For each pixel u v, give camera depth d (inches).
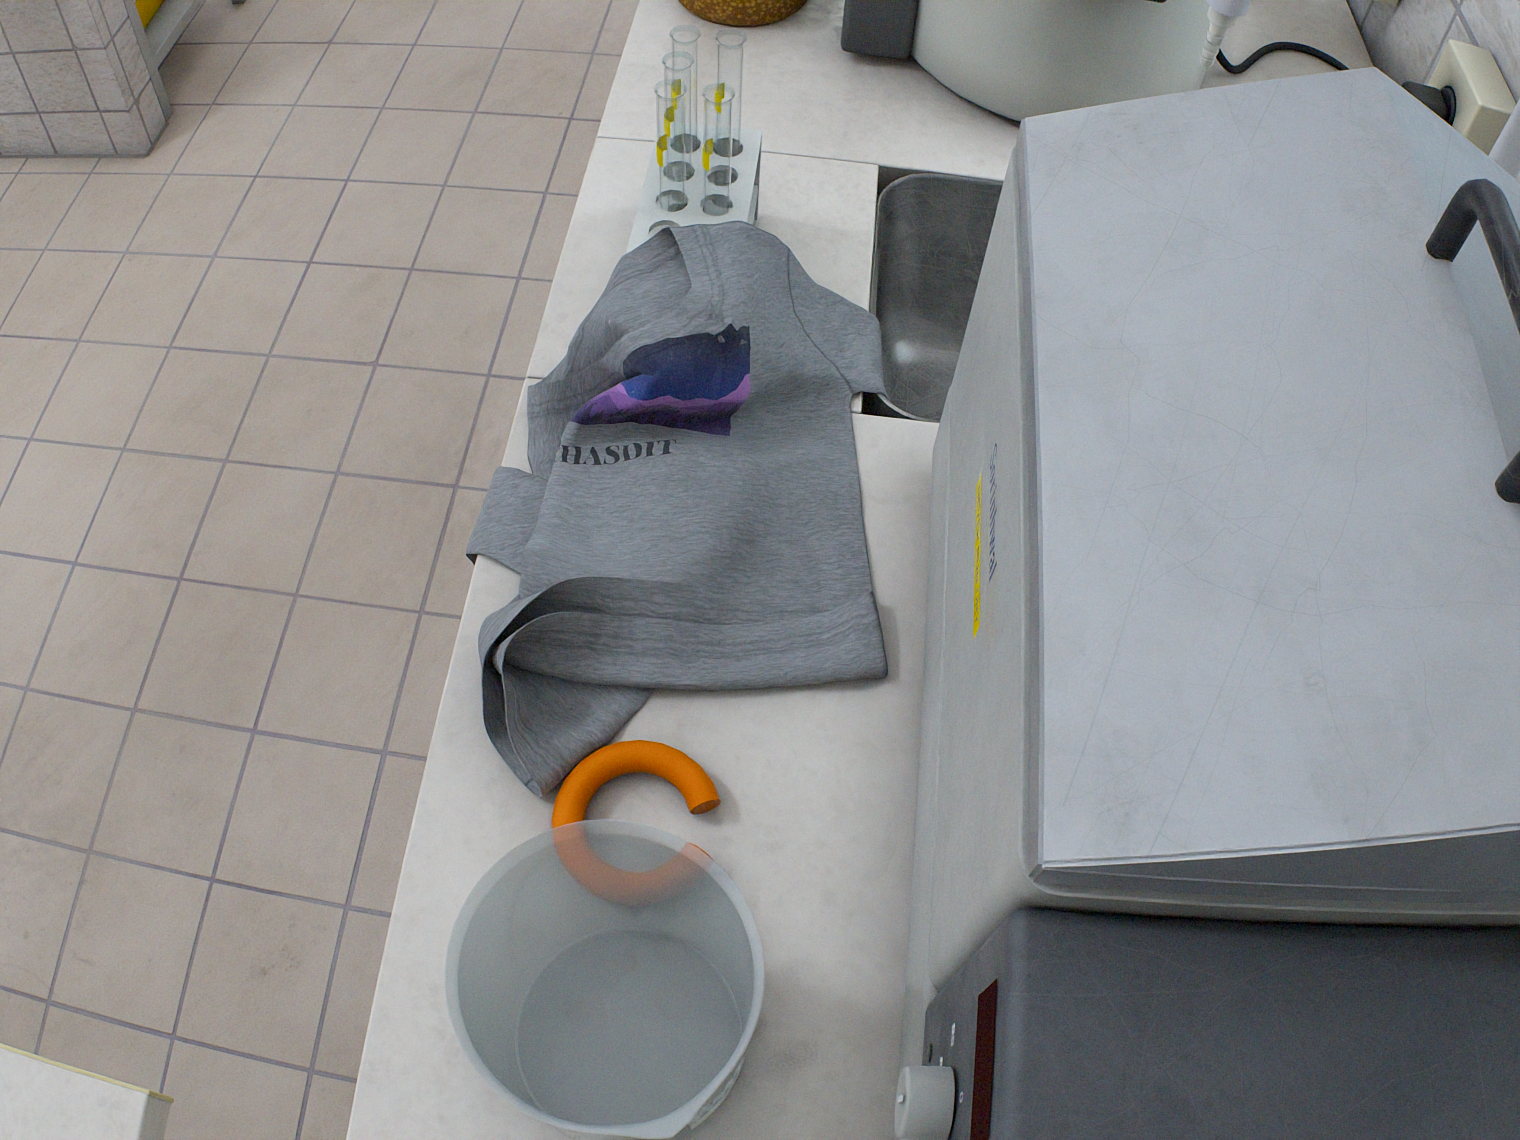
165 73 88.95
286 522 66.99
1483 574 12.24
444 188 81.75
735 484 25.87
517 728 22.52
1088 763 12.93
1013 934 13.03
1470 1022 12.36
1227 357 15.06
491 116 85.94
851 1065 20.34
